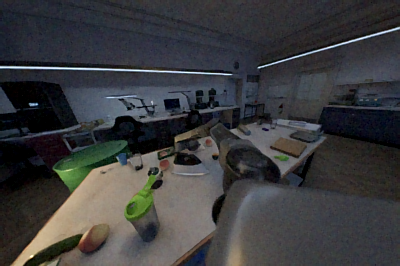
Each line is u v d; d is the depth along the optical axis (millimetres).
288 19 2523
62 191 1553
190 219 441
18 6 1557
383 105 2246
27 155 1699
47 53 1850
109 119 2349
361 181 1378
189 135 692
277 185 94
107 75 2348
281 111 4330
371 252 50
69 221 456
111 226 431
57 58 1925
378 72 2293
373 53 2298
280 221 67
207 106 3408
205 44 3257
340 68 2775
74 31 1938
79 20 1921
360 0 2012
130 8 1904
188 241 373
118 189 616
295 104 4053
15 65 1355
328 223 63
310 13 2345
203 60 3380
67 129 1891
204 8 2055
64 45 1925
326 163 1767
